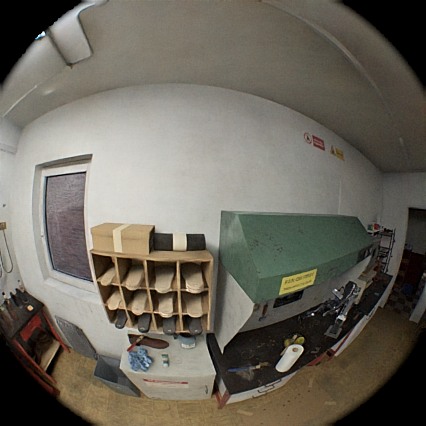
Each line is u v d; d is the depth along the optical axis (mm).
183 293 853
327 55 305
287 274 519
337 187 1228
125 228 690
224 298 834
